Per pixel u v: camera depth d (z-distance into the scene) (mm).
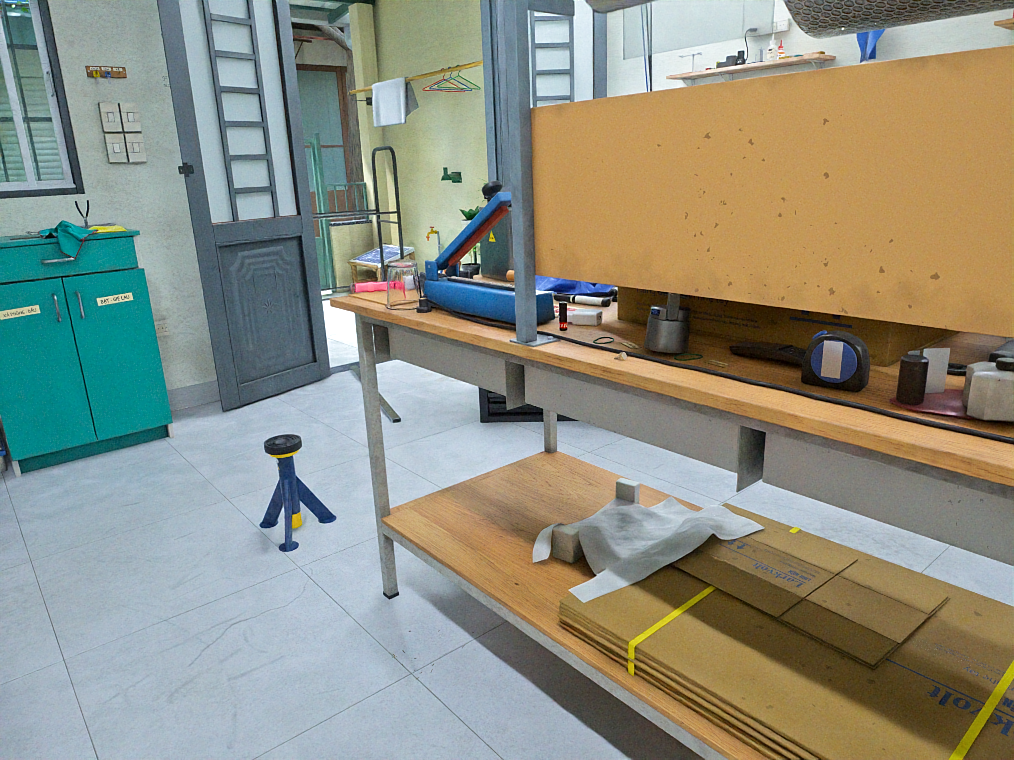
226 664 1621
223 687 1547
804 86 725
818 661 1114
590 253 1011
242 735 1410
